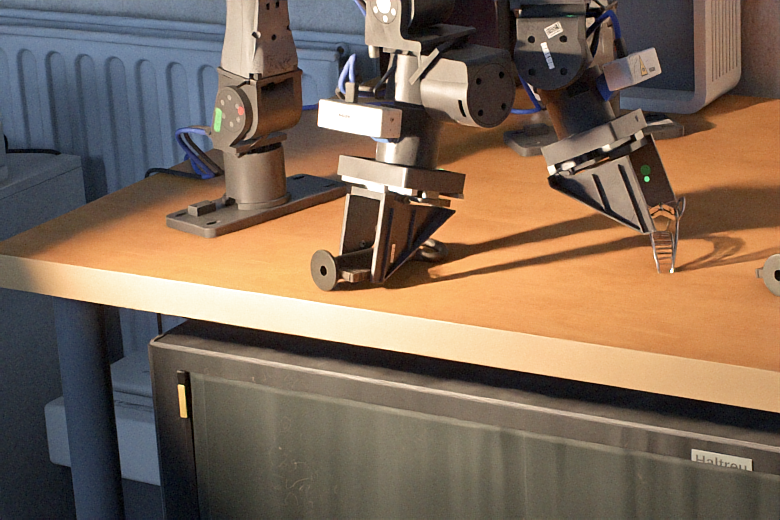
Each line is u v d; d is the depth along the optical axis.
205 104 2.846
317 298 1.987
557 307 1.928
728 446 1.896
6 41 2.983
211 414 2.189
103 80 2.914
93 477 2.251
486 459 2.029
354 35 2.798
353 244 2.035
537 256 2.064
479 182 2.306
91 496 2.258
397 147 2.001
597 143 2.004
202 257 2.119
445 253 2.067
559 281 1.993
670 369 1.806
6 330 2.817
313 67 2.731
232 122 2.189
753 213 2.151
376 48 2.001
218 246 2.149
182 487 2.241
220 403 2.179
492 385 2.043
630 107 2.551
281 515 2.168
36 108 3.000
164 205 2.292
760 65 2.601
